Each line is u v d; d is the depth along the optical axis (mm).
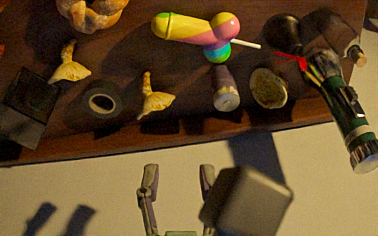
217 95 327
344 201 316
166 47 336
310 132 404
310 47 343
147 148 416
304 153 381
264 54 351
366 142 242
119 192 388
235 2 293
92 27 279
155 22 281
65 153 420
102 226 352
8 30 281
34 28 288
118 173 412
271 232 81
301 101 414
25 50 310
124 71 359
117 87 372
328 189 334
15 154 438
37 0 260
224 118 416
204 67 364
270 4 295
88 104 373
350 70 376
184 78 376
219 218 79
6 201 398
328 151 375
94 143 424
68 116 415
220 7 297
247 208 81
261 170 376
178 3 290
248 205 81
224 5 295
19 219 370
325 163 362
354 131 259
